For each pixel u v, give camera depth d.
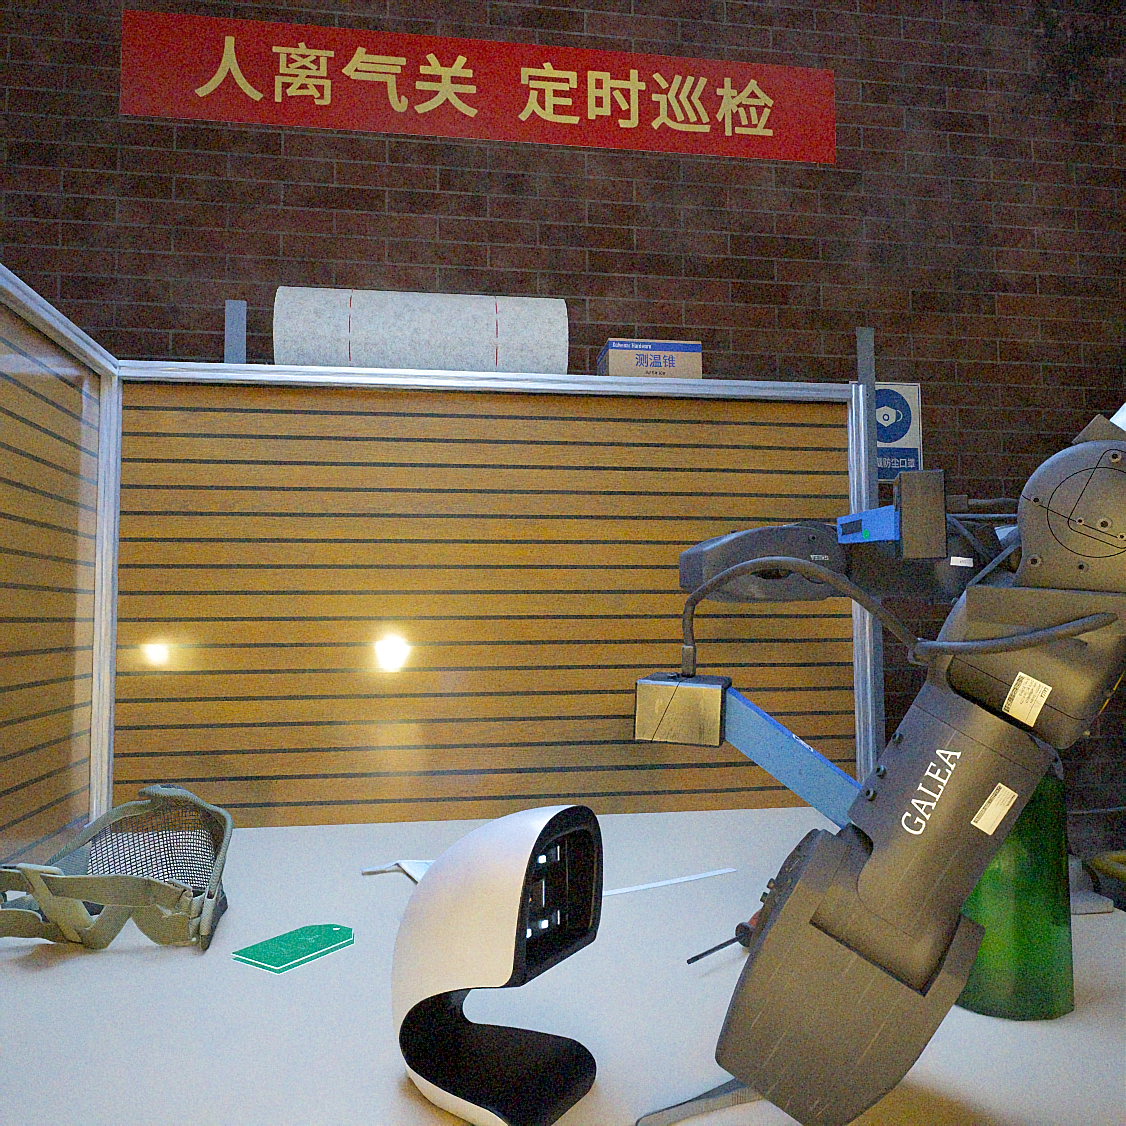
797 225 2.381
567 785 1.159
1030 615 0.402
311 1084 0.491
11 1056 0.524
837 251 2.392
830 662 1.220
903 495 0.666
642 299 2.307
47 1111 0.465
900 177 2.432
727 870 0.898
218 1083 0.492
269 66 2.207
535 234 2.278
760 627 1.209
